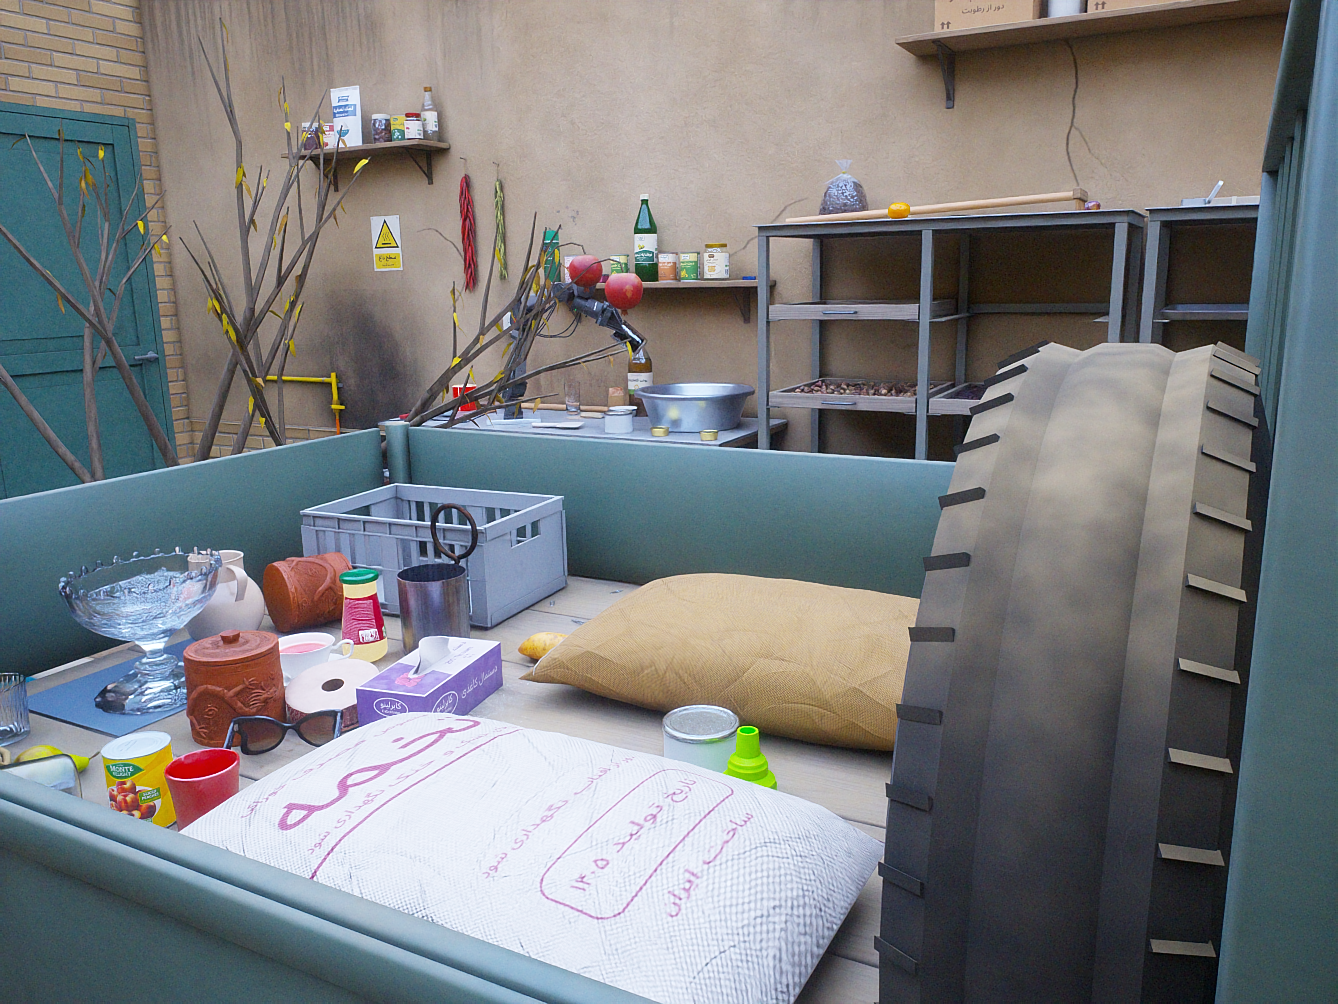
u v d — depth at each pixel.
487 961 0.532
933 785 0.518
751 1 3.690
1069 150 3.303
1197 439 0.551
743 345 3.971
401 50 4.448
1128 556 0.520
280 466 2.192
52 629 1.789
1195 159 3.145
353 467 2.376
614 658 1.538
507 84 4.233
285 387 5.193
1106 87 3.218
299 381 5.138
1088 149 3.276
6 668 1.726
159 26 5.104
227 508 2.084
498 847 0.936
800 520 2.011
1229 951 0.353
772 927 0.903
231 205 5.117
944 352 3.616
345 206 4.771
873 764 1.399
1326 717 0.322
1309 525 0.314
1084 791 0.486
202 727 1.488
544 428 3.840
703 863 0.928
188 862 0.634
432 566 1.899
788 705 1.419
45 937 0.736
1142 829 0.474
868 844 1.086
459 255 4.520
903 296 3.645
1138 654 0.496
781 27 3.658
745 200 3.850
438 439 2.404
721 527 2.097
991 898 0.502
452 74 4.350
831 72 3.607
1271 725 0.330
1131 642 0.501
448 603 1.804
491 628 1.972
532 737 1.170
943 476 1.861
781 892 0.938
